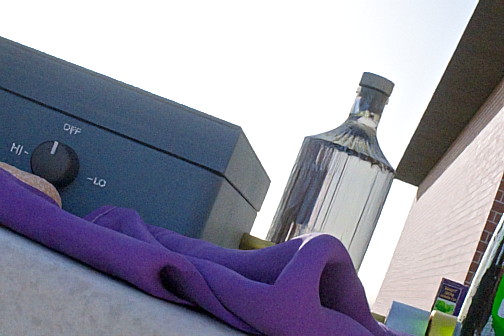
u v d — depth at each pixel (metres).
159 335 0.406
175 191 0.624
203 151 0.625
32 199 0.466
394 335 0.528
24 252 0.419
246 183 0.750
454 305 0.875
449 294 0.879
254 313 0.413
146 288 0.429
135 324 0.407
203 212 0.625
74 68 0.638
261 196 0.888
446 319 0.670
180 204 0.623
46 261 0.418
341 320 0.426
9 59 0.642
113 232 0.441
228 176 0.646
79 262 0.461
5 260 0.415
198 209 0.623
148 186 0.626
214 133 0.626
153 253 0.426
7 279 0.413
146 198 0.625
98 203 0.627
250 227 0.895
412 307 0.678
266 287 0.406
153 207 0.624
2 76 0.641
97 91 0.635
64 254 0.473
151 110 0.631
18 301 0.411
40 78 0.638
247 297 0.412
